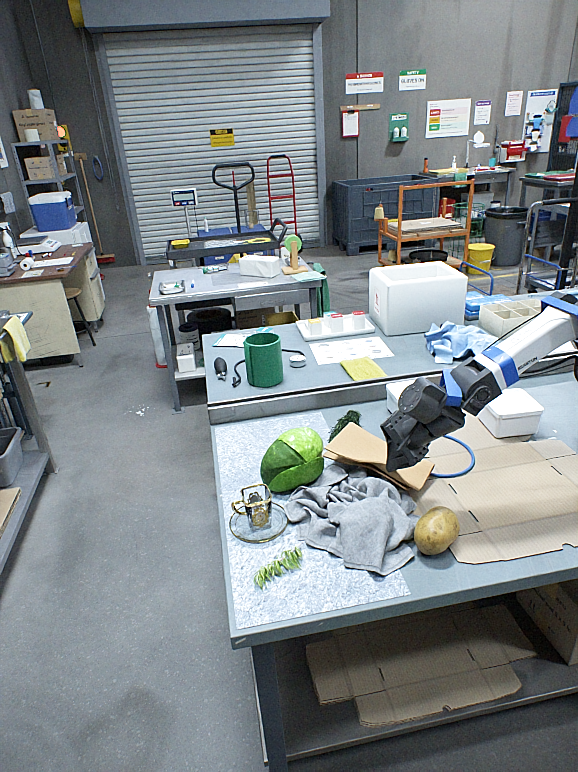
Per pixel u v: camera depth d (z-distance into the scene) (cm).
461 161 720.4
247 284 299.5
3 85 486.8
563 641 130.5
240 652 172.5
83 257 436.5
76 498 252.6
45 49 581.2
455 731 146.1
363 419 137.1
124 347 430.1
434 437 94.5
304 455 108.0
